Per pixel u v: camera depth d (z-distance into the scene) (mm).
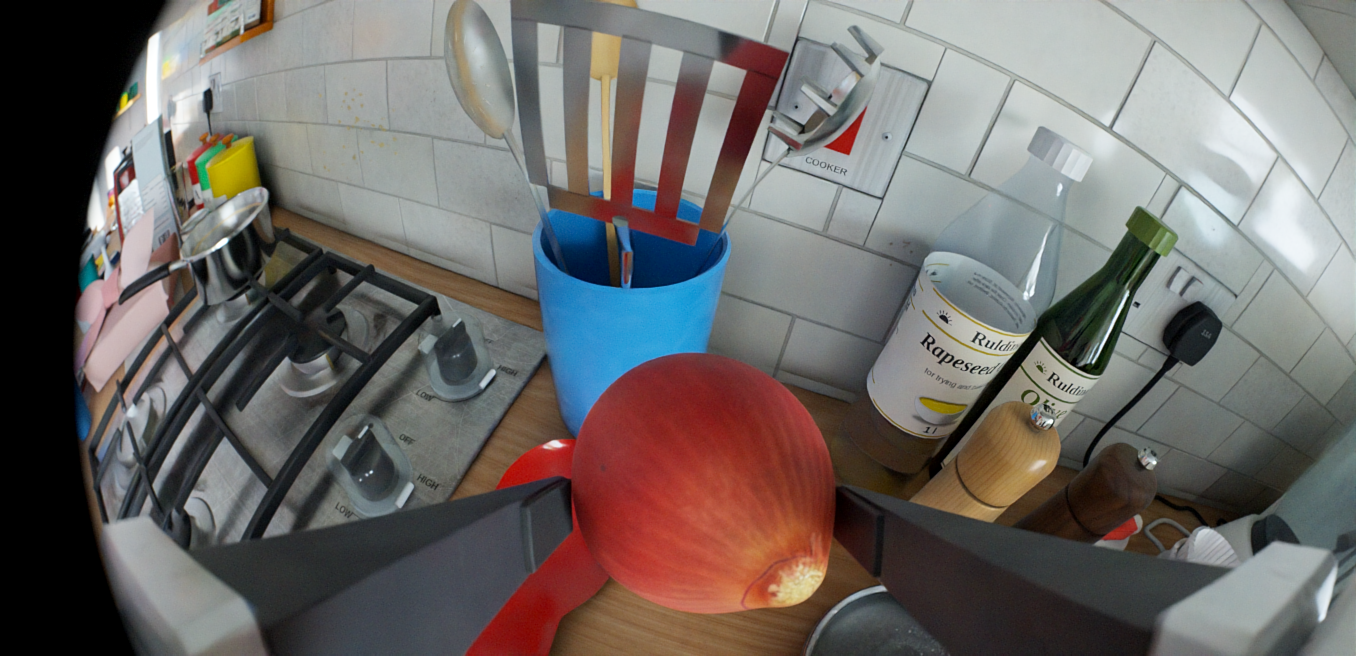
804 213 314
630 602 245
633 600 247
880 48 194
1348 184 186
